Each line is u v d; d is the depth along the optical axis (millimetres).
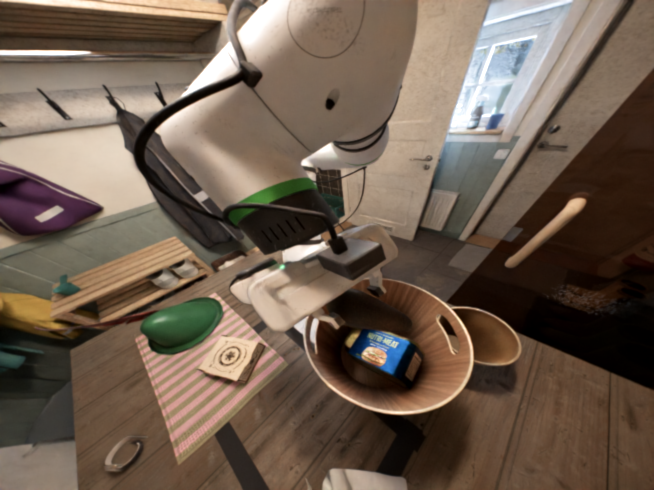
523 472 347
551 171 1369
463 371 267
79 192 824
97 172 828
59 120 693
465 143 1421
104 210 904
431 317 382
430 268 1743
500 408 417
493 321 445
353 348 403
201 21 642
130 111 790
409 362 347
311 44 113
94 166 814
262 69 123
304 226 178
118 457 425
